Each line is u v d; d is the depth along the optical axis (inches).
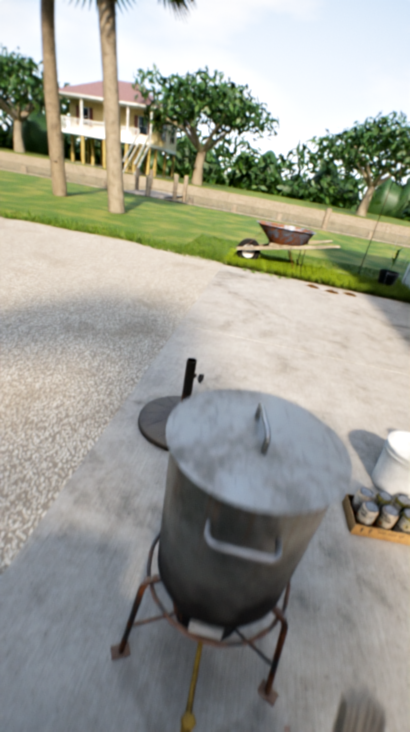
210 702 34.75
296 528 21.75
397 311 181.10
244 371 96.72
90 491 54.44
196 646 38.76
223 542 22.50
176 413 26.25
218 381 89.80
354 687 37.72
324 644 40.97
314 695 36.56
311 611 44.04
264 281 189.54
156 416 69.18
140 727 32.33
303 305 161.89
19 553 44.40
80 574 43.43
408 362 122.27
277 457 23.28
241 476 21.38
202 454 22.56
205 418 25.76
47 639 37.07
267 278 196.77
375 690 37.76
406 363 121.16
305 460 23.50
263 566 23.53
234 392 29.97
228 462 22.18
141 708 33.52
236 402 28.25
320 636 41.66
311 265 235.71
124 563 45.55
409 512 54.25
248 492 20.57
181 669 36.72
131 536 49.03
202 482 20.84
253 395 29.94
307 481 21.94
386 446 62.53
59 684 34.05
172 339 107.09
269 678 34.47
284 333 126.78
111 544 47.52
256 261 217.12
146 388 81.75
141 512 52.68
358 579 48.81
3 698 32.44
